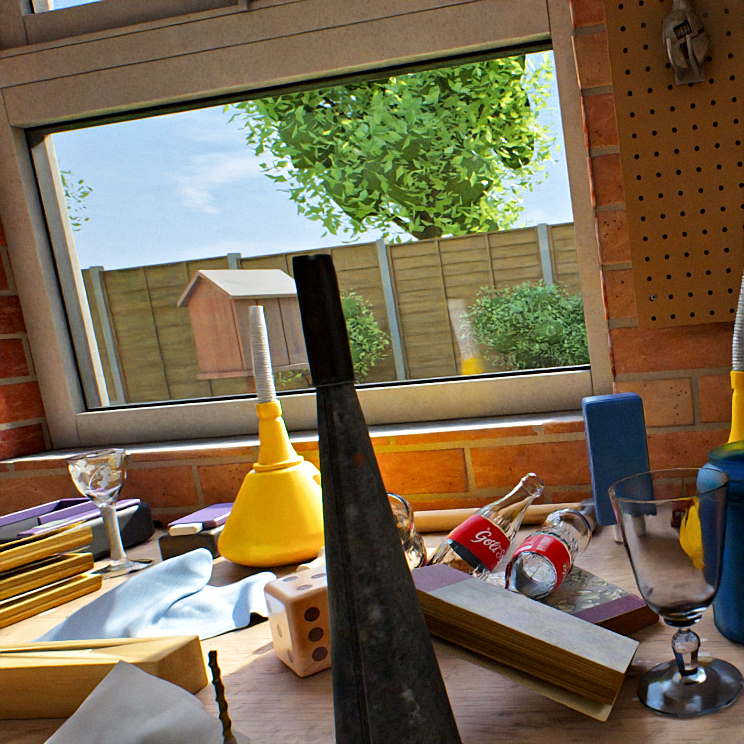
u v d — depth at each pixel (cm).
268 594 58.8
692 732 44.7
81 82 113.9
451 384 111.6
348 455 38.6
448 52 104.5
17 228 120.0
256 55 108.4
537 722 47.5
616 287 93.9
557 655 44.2
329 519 38.8
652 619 60.3
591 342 106.8
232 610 72.3
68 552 84.8
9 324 120.5
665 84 86.5
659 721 46.2
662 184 88.4
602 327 106.2
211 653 43.9
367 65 106.4
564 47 100.8
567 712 48.4
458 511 92.6
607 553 78.9
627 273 93.3
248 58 108.7
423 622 41.6
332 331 38.0
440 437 101.3
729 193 87.3
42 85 115.1
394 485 103.8
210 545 91.0
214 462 108.4
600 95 90.5
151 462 110.3
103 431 123.5
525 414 110.3
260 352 87.6
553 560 61.7
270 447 87.4
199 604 71.6
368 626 38.9
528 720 47.9
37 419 124.1
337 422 38.4
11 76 115.8
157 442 121.4
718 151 86.7
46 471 113.8
